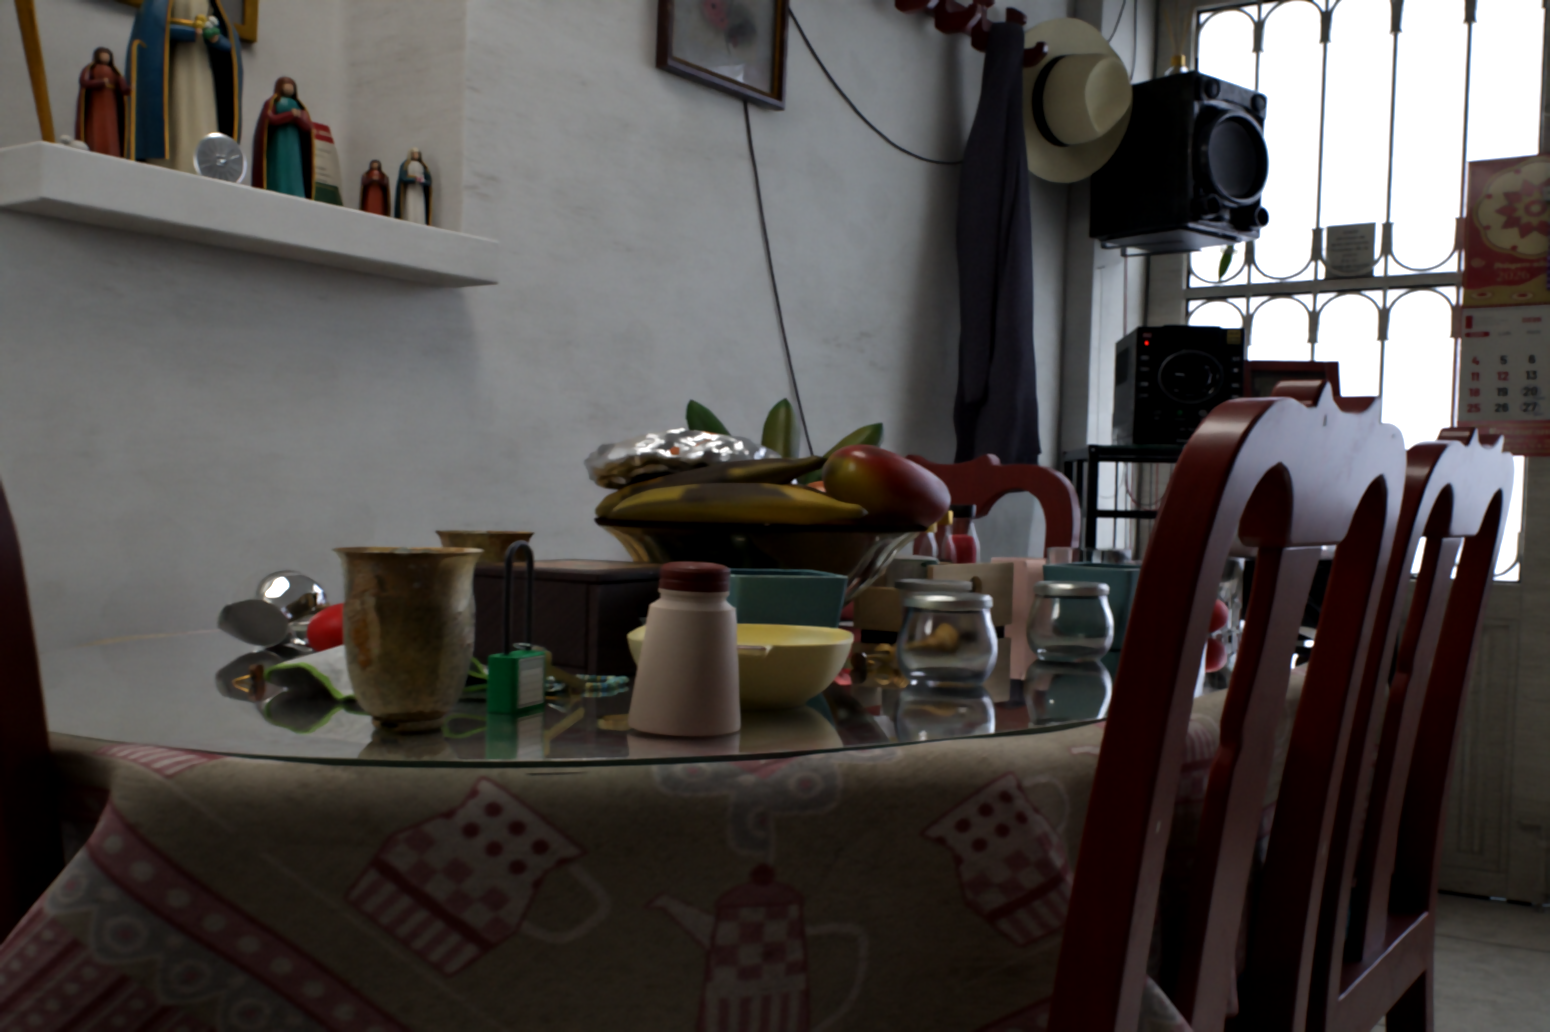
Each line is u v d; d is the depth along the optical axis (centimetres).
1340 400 90.0
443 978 72.6
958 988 80.4
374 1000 72.1
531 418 178.3
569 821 73.2
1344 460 86.2
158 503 137.2
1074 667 123.8
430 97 169.8
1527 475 293.4
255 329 145.2
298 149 157.7
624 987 73.9
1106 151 294.5
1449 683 142.8
